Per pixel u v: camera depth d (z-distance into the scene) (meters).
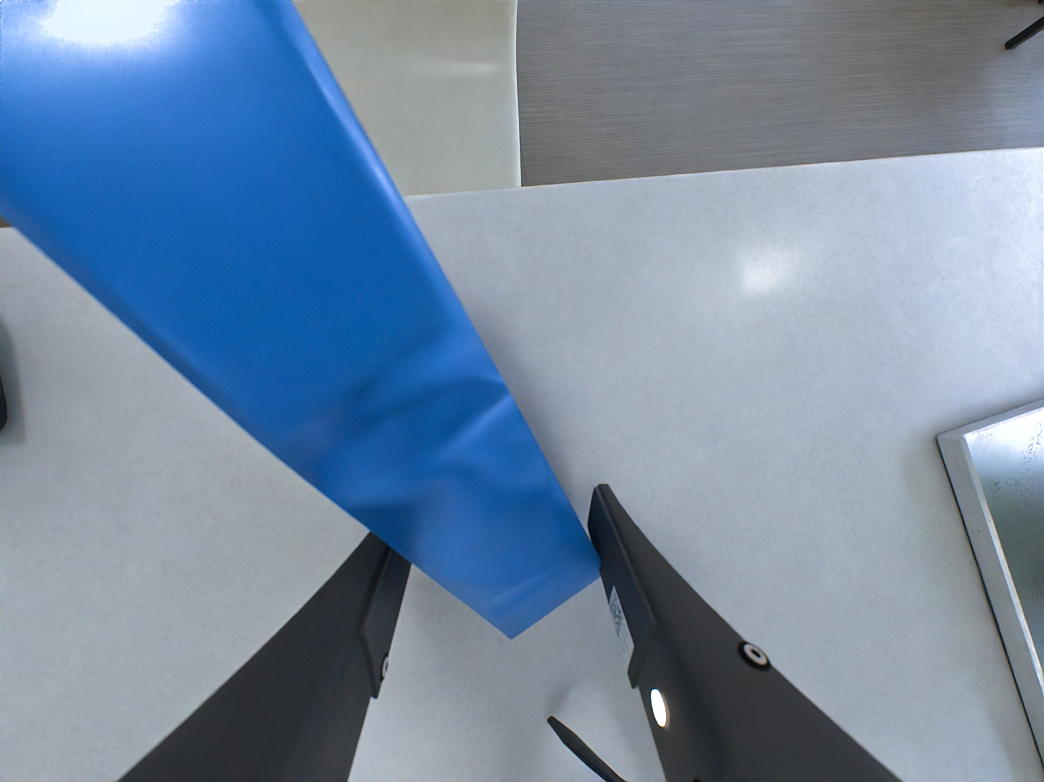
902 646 0.188
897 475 0.194
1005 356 0.204
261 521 0.163
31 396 0.157
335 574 0.070
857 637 0.186
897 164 0.205
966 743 0.188
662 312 0.187
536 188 0.185
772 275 0.194
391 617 0.076
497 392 0.056
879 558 0.190
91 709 0.152
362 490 0.055
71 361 0.159
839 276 0.198
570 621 0.173
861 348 0.196
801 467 0.189
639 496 0.180
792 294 0.194
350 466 0.052
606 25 1.016
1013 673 0.193
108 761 0.152
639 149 1.003
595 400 0.181
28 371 0.158
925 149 1.091
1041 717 0.185
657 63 1.024
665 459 0.182
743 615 0.181
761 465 0.187
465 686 0.167
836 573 0.187
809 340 0.194
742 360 0.189
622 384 0.182
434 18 0.449
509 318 0.179
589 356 0.182
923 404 0.198
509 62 0.474
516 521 0.073
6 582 0.152
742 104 1.042
